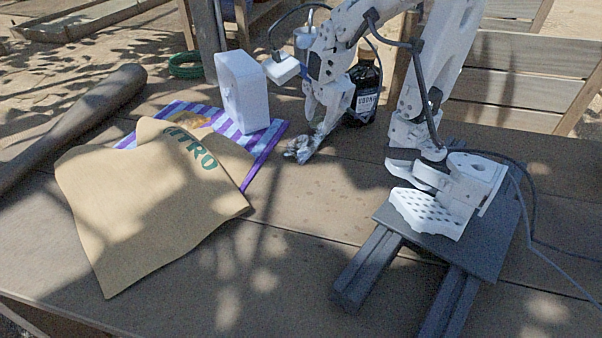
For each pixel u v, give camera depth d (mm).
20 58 2363
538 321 307
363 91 511
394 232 350
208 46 1557
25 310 514
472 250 325
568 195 436
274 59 377
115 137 536
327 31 358
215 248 369
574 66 1311
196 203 385
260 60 2349
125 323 304
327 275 343
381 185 449
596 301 322
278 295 326
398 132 335
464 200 323
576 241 377
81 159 409
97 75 2144
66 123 497
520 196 316
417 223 337
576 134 1629
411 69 284
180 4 2236
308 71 403
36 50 2486
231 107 540
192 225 375
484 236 339
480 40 1346
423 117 317
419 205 350
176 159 407
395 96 1599
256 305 318
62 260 356
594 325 304
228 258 359
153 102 627
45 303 319
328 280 339
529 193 437
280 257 360
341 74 429
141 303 319
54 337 577
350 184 450
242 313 312
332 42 364
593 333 298
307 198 429
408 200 355
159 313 312
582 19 3165
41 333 555
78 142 525
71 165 415
